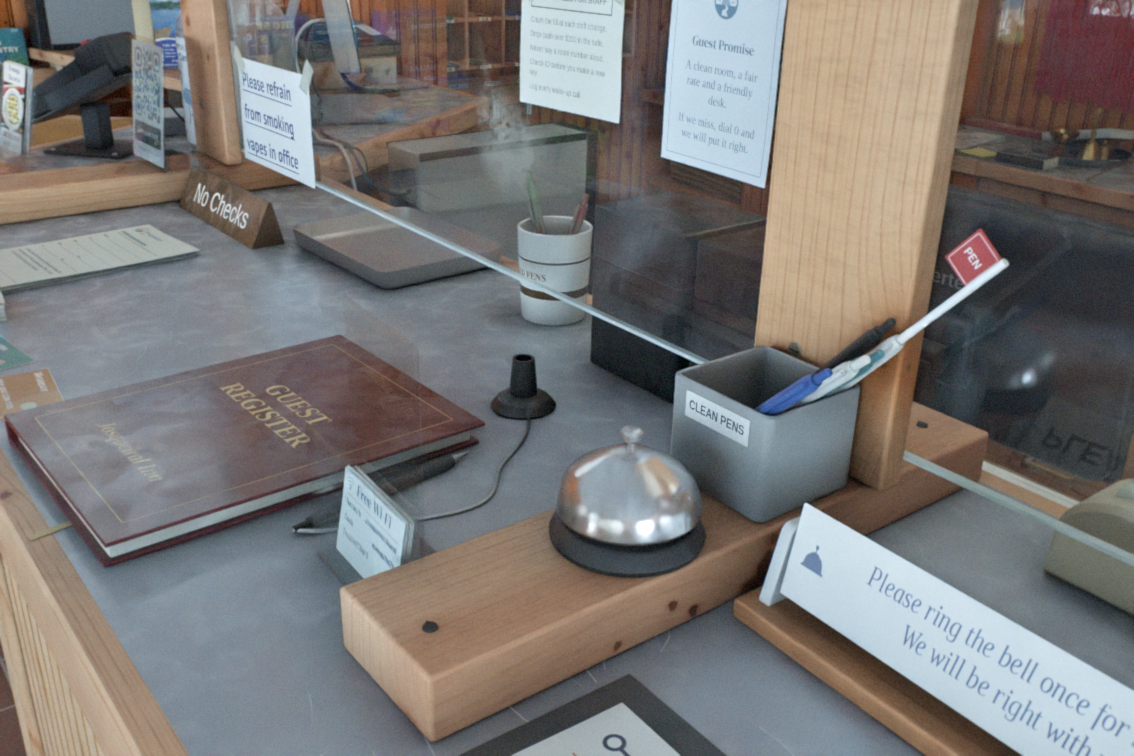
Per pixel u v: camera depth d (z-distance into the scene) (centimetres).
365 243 120.7
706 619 59.0
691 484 57.4
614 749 49.3
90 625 57.3
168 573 61.8
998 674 47.6
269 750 49.3
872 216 60.1
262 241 118.5
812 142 62.2
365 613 52.7
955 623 49.2
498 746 49.4
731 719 51.8
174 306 101.4
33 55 253.3
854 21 58.1
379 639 51.7
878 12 56.8
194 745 49.5
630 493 55.5
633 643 56.3
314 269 112.3
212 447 71.6
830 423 61.5
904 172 57.8
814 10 60.0
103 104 158.7
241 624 57.7
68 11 248.5
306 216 130.6
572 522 56.4
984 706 48.1
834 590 54.6
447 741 50.1
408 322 99.0
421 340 95.1
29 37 255.4
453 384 86.7
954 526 68.5
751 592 59.3
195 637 56.6
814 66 60.9
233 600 59.6
